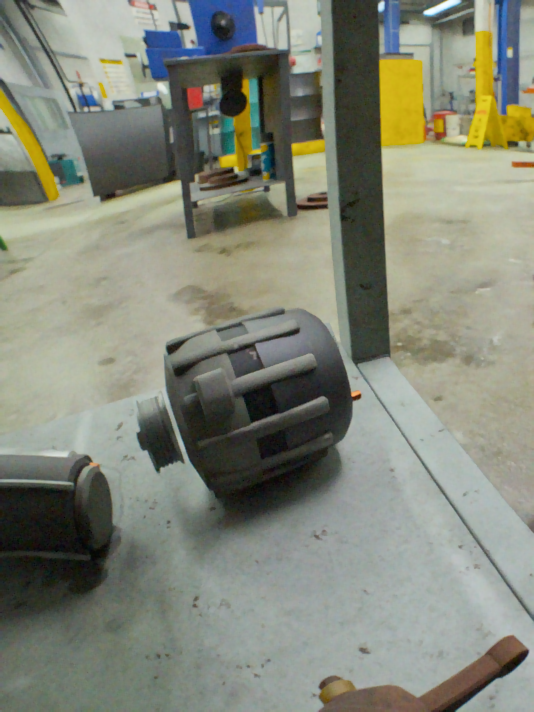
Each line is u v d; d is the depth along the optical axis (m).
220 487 0.343
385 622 0.295
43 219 3.704
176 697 0.234
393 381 0.546
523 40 10.583
